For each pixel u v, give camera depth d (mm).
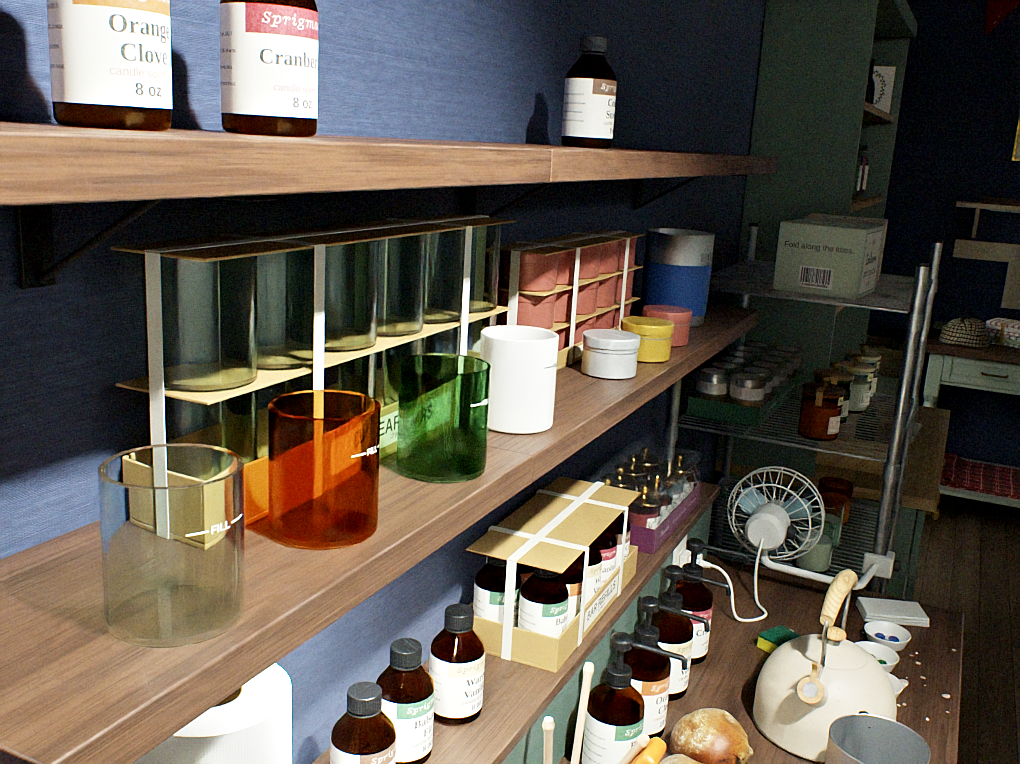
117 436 708
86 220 654
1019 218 4830
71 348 659
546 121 1303
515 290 1169
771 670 1364
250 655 552
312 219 877
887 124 3176
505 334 997
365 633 1074
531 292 1171
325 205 891
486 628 1227
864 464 2578
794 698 1314
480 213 1171
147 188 433
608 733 1201
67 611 566
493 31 1131
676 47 1769
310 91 628
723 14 2024
